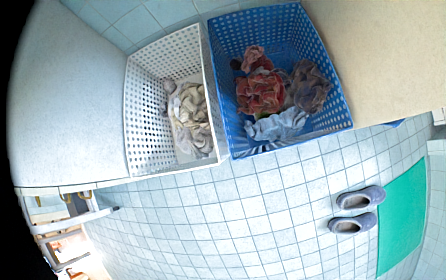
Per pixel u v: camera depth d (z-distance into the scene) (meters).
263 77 0.486
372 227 0.541
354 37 0.300
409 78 0.184
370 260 0.537
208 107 0.390
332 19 0.355
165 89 0.662
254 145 0.668
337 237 0.586
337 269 0.545
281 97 0.533
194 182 0.651
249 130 0.527
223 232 0.610
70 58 0.177
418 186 0.592
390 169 0.630
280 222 0.614
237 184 0.647
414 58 0.159
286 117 0.523
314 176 0.644
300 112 0.516
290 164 0.656
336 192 0.627
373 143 0.656
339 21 0.329
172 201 0.636
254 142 0.670
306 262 0.568
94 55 0.283
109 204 0.624
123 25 0.332
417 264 0.446
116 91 0.404
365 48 0.277
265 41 0.634
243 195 0.639
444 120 0.535
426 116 0.664
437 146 0.538
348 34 0.317
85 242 0.523
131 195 0.639
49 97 0.113
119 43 0.393
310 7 0.441
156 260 0.566
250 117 0.688
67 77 0.176
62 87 0.160
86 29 0.218
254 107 0.527
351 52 0.334
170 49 0.508
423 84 0.155
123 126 0.423
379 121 0.298
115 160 0.348
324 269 0.552
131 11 0.302
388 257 0.519
